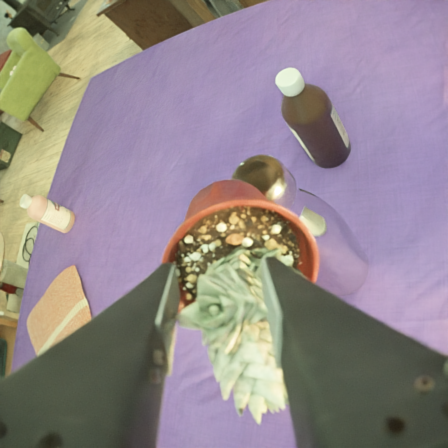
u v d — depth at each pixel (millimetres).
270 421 415
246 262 140
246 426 428
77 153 916
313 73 591
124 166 772
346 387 58
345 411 52
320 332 77
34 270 832
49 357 71
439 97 448
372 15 569
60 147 2864
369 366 62
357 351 68
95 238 735
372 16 568
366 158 483
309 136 443
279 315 88
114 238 701
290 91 394
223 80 708
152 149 741
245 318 112
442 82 452
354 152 497
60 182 910
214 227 149
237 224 149
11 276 995
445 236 386
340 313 83
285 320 86
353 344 70
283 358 86
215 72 732
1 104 2762
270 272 112
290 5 699
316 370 64
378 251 429
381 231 436
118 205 732
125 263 659
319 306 88
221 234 150
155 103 803
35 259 847
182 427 473
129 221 695
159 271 117
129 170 756
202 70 759
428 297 373
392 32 532
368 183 469
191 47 823
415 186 430
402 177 444
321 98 411
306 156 539
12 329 963
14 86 2777
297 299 93
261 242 152
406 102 476
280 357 92
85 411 55
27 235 1374
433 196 411
